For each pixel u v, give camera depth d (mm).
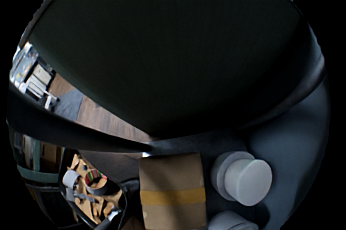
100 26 97
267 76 267
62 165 255
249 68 226
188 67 209
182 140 451
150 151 440
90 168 286
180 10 102
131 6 86
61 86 1332
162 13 104
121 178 276
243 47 162
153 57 173
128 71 191
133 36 128
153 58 175
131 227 435
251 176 190
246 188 178
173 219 188
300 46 84
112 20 96
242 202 161
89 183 237
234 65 214
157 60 181
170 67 203
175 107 394
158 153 436
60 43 87
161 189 235
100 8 75
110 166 330
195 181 236
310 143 84
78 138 101
